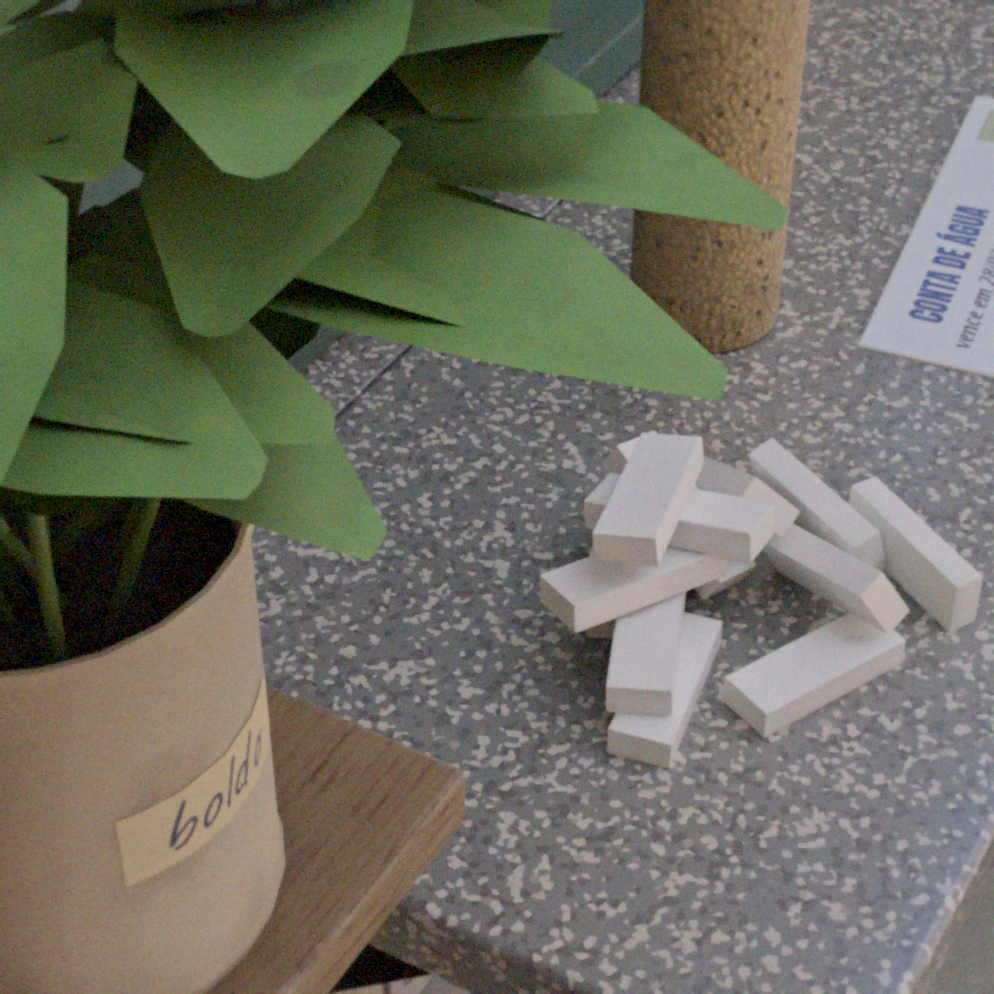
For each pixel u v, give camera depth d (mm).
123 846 466
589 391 859
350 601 764
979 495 810
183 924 493
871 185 977
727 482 755
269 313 440
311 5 374
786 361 874
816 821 686
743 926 654
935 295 908
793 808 690
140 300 367
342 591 768
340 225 353
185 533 487
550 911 658
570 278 411
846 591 722
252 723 487
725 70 795
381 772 567
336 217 355
